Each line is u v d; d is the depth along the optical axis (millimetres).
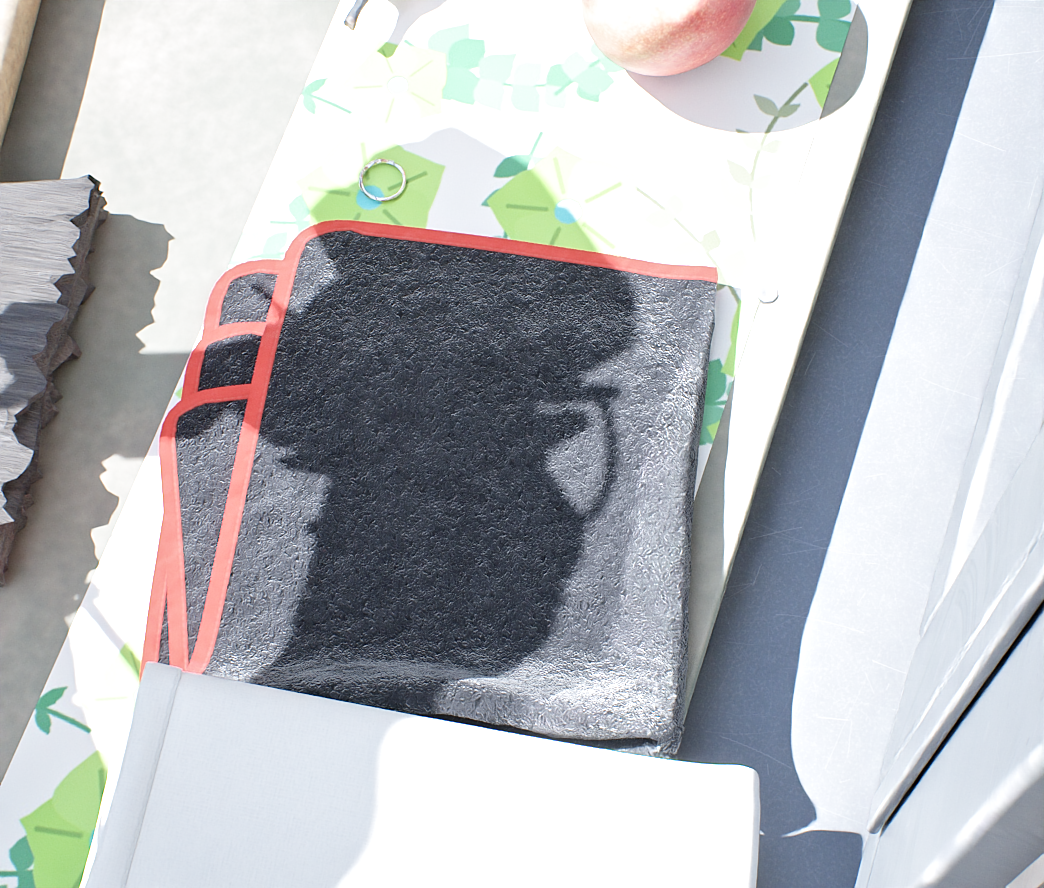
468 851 730
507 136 887
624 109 891
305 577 798
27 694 800
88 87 899
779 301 857
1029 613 499
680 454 810
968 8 958
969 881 561
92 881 693
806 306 856
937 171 926
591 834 741
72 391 847
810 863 810
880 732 826
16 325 821
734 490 827
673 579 794
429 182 879
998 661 539
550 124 889
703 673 848
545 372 828
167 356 852
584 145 885
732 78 896
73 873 775
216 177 882
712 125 887
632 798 746
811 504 871
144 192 880
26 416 818
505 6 911
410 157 884
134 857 703
